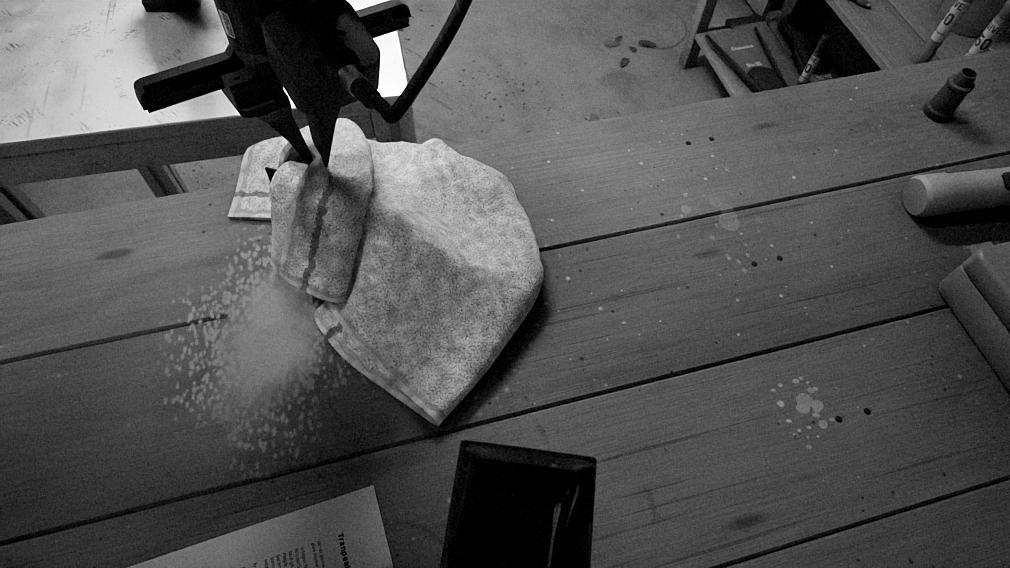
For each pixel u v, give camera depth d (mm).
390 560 416
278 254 502
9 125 573
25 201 663
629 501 442
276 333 494
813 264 548
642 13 2061
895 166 609
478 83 1869
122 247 530
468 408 471
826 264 548
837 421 477
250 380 474
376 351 477
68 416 456
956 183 551
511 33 1987
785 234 563
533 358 493
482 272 486
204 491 435
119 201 1606
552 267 536
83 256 524
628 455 458
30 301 501
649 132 619
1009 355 485
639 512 438
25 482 433
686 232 560
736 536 433
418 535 425
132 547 415
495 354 474
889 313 526
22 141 565
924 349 511
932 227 573
